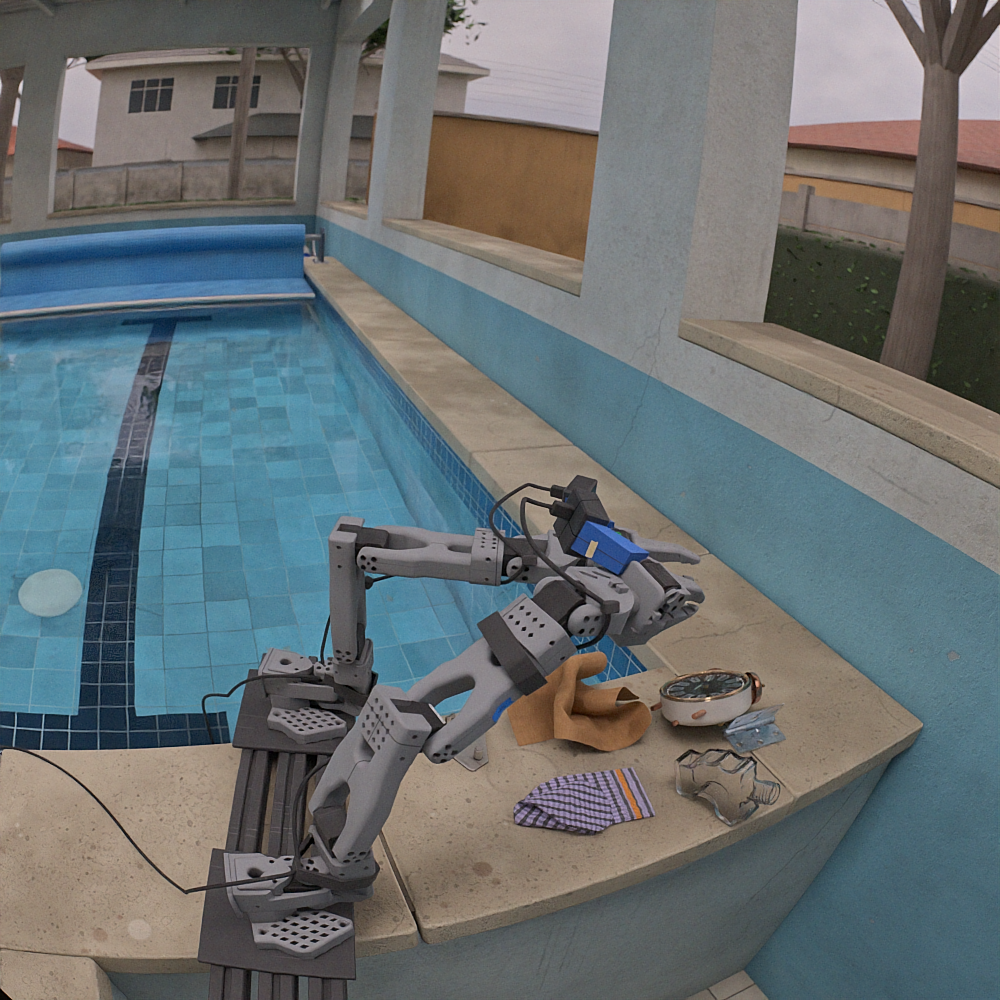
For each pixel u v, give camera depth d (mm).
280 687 681
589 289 1629
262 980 388
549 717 797
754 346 1142
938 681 804
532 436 1748
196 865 513
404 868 572
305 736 665
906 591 867
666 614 579
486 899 548
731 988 1080
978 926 645
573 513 565
